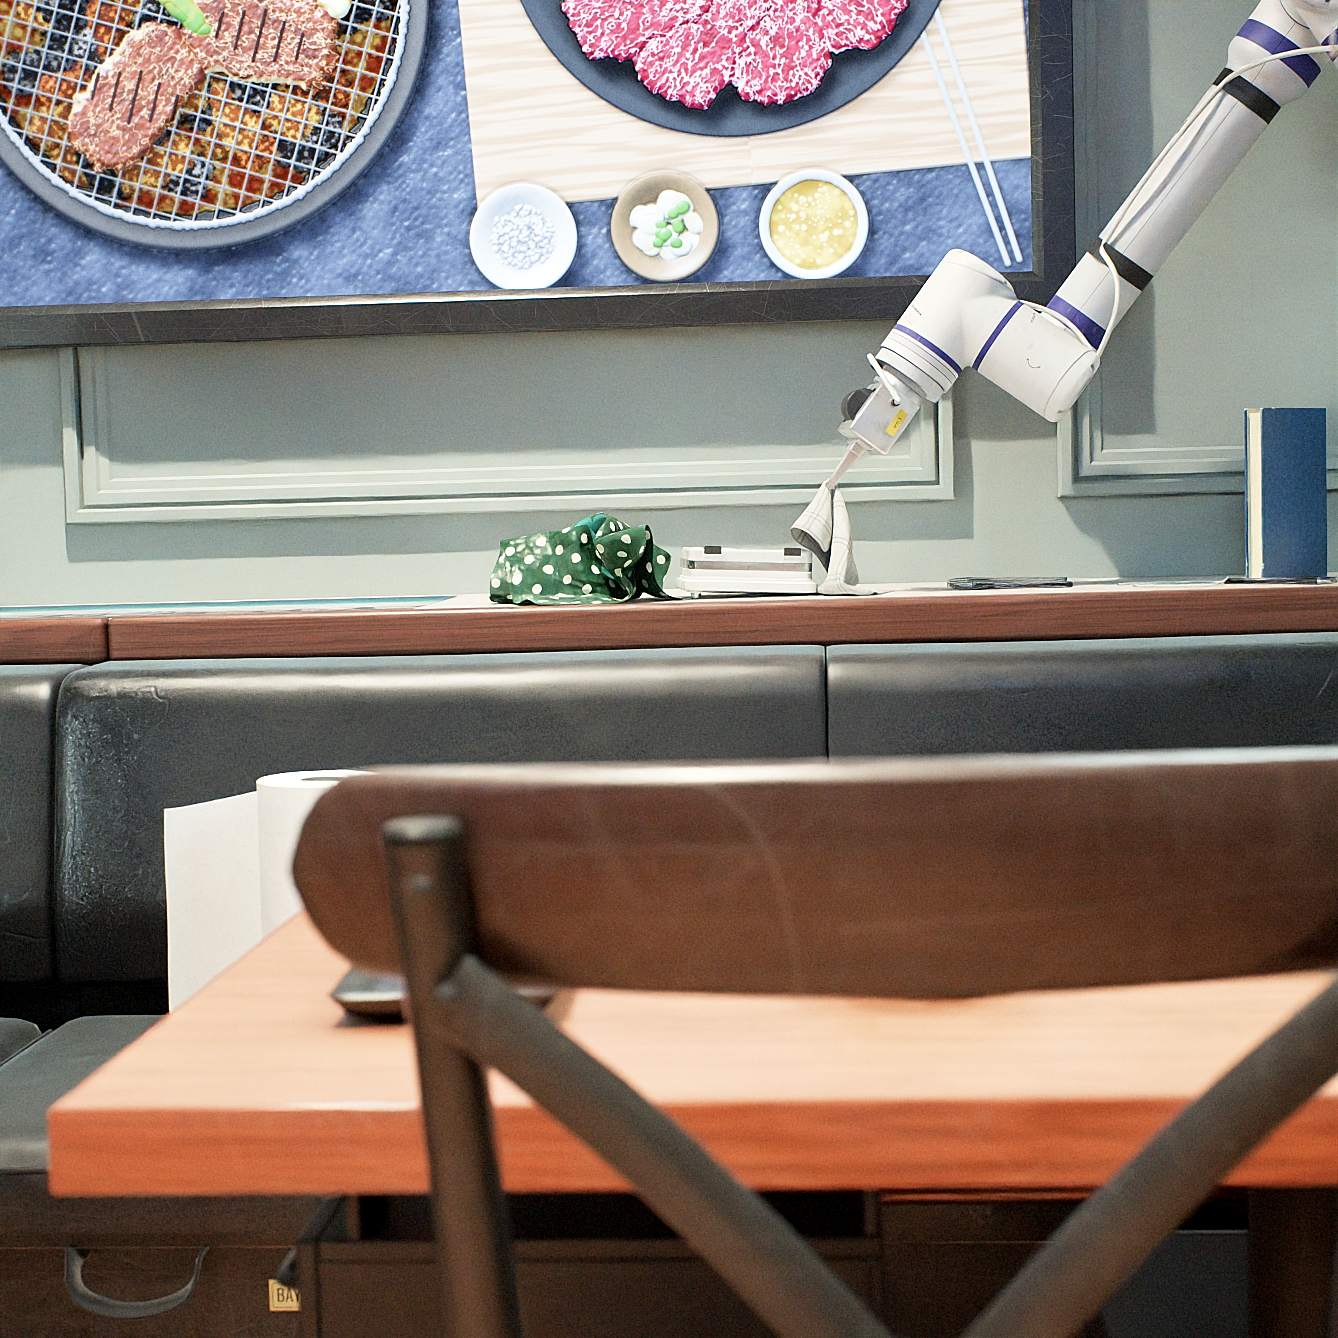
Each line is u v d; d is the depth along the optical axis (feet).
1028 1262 6.601
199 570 10.785
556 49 10.270
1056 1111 3.351
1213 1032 3.720
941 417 10.421
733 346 10.546
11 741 8.486
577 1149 3.401
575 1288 4.193
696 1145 2.921
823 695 8.303
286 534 10.746
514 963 2.948
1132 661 8.269
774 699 8.308
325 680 8.464
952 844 2.844
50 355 10.755
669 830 2.875
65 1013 8.730
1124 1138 3.347
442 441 10.666
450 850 2.880
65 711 8.488
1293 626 8.825
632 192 10.295
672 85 10.248
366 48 10.324
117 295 10.481
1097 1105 3.346
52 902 8.451
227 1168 3.438
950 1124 3.362
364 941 3.004
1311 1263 4.479
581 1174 3.404
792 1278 2.942
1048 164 10.114
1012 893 2.853
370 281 10.401
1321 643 8.287
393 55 10.319
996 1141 3.360
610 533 9.459
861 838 2.848
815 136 10.224
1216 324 10.398
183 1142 3.440
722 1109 3.383
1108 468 10.434
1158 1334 5.182
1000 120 10.167
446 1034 2.913
